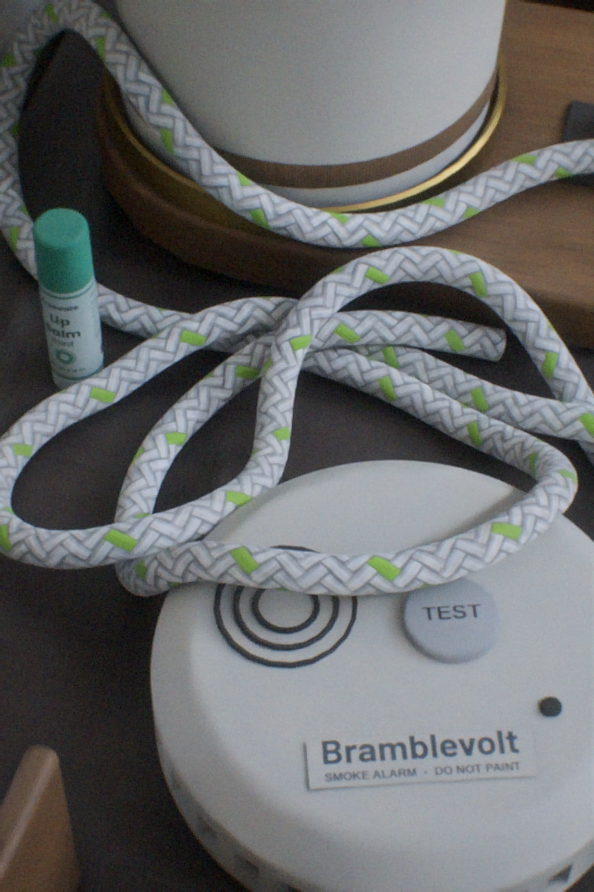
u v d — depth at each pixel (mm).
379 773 451
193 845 484
